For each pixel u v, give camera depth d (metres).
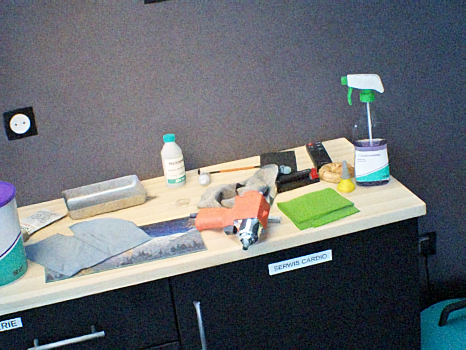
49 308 1.892
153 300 1.955
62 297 1.869
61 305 1.897
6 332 1.883
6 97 2.191
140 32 2.230
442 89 2.527
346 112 2.468
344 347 2.145
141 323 1.967
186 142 2.368
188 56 2.287
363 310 2.122
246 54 2.328
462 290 2.803
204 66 2.308
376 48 2.425
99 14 2.184
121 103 2.281
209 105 2.349
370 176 2.144
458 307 2.462
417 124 2.544
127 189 2.320
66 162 2.294
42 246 2.051
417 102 2.519
